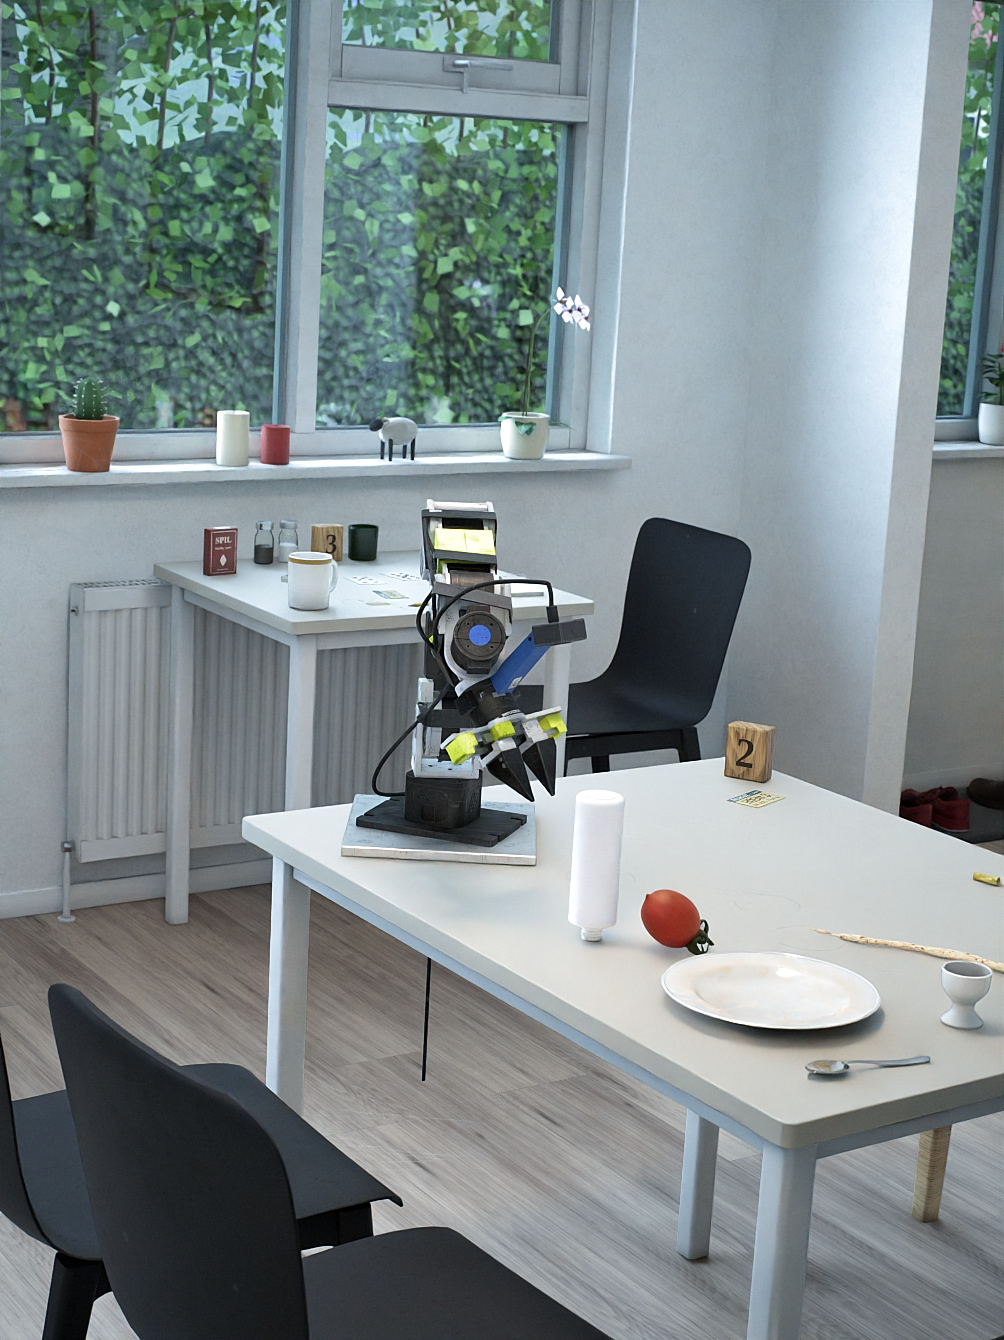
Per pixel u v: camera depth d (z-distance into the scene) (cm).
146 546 469.3
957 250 1018.3
